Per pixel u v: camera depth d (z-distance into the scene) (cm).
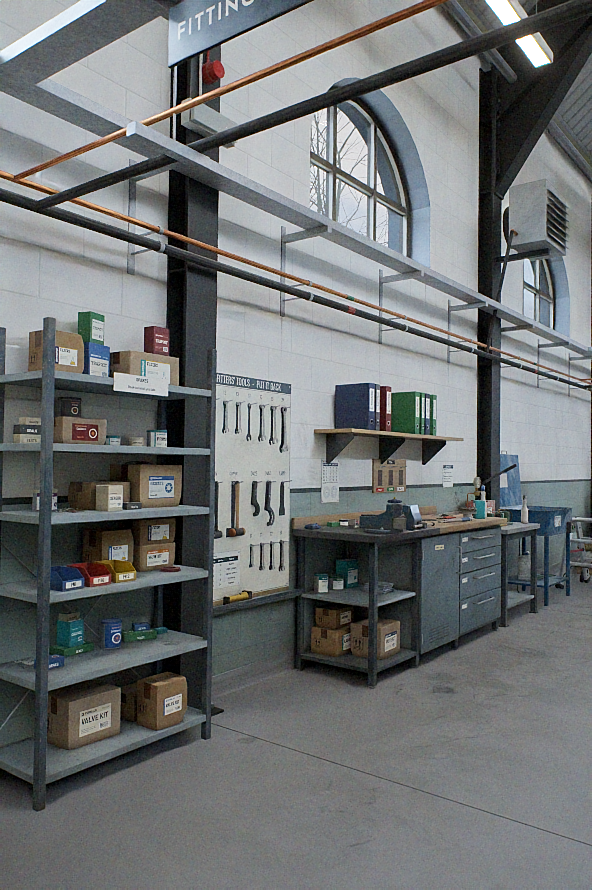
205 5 203.4
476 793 283.8
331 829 254.4
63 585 277.3
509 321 699.3
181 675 329.6
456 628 500.3
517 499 748.9
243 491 412.9
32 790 281.4
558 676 444.0
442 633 482.5
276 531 437.0
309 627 459.3
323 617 452.2
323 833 251.5
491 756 320.2
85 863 230.8
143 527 331.4
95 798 275.4
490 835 251.7
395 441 530.5
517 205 648.8
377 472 534.0
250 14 192.7
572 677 442.3
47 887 217.6
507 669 457.9
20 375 279.6
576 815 266.9
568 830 255.8
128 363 321.0
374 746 329.9
